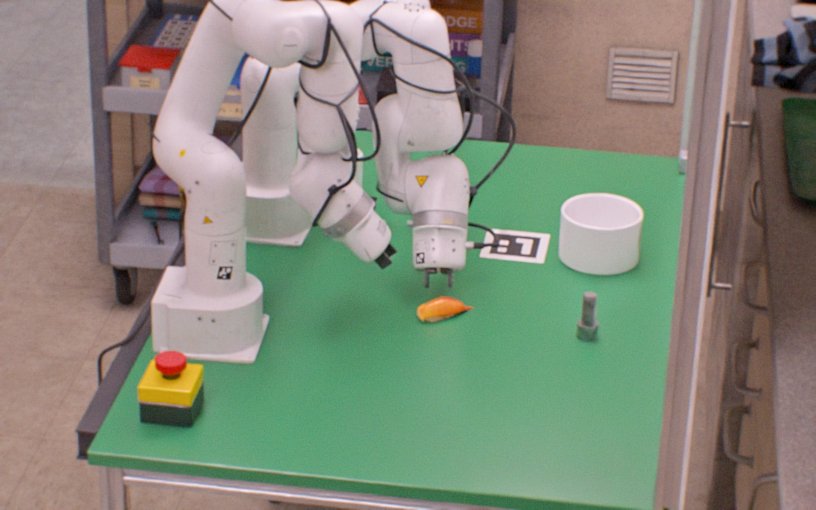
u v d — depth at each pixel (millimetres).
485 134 4039
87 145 5121
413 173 2867
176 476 2536
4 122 5233
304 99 2700
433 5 4218
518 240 3074
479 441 2572
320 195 2744
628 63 4508
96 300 4406
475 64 4180
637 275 2984
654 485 2494
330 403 2643
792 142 2978
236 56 2730
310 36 2630
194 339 2723
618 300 2914
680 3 4443
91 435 2582
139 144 4760
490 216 3145
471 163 3317
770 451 2884
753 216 3031
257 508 3723
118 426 2580
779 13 3483
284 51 2608
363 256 2786
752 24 3466
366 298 2899
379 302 2889
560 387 2695
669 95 4530
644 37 4489
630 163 3334
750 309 3082
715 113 2206
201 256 2692
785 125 3001
